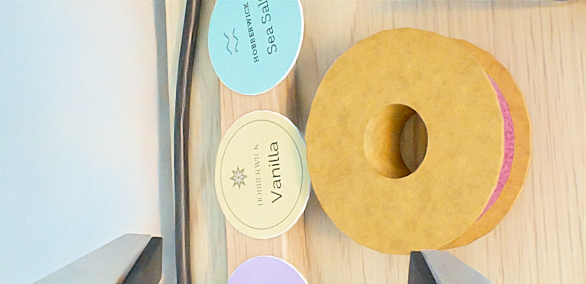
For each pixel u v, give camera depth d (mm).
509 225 254
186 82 344
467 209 239
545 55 248
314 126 277
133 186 364
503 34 257
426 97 249
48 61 336
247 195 305
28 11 331
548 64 247
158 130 378
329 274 298
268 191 299
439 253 136
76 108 344
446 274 124
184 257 341
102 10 360
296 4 293
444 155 244
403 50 255
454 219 242
